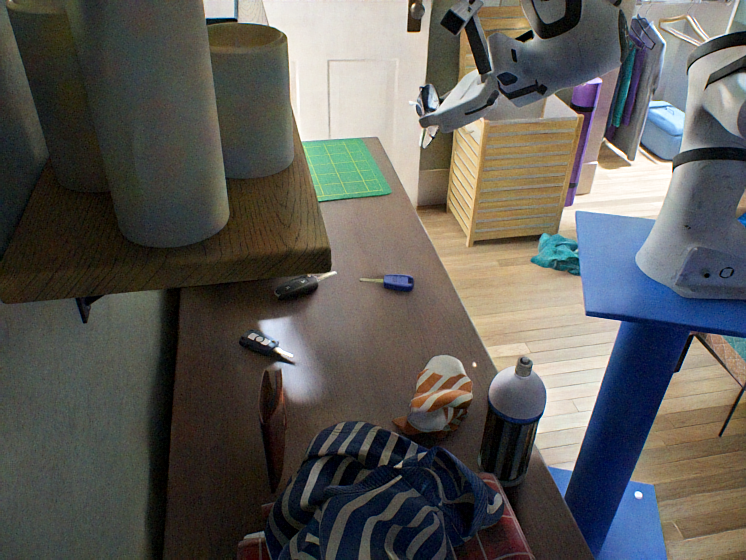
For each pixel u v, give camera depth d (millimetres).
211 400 900
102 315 661
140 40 345
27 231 433
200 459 818
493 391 735
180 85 369
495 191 2671
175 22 350
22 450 415
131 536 691
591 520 1519
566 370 2200
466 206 2777
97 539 563
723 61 948
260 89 467
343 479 655
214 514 755
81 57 361
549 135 2567
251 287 1115
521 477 799
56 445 481
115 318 718
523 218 2790
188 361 962
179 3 348
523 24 2670
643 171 3468
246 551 646
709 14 3441
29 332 449
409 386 932
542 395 722
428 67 2725
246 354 978
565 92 2927
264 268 425
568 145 2612
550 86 951
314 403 901
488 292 2550
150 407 875
